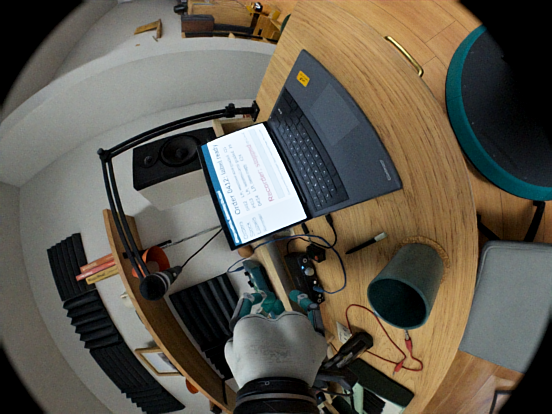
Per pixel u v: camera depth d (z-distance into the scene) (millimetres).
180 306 517
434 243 121
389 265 140
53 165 279
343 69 131
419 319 95
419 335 149
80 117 257
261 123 341
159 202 409
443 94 228
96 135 409
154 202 393
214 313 560
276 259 724
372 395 215
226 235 328
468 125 148
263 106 348
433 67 188
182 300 529
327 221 301
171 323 463
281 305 211
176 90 491
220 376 537
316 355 85
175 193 415
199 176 400
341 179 225
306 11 91
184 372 337
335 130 192
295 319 106
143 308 344
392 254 187
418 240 143
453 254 101
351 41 92
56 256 278
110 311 397
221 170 333
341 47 108
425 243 134
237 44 399
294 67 183
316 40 125
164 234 552
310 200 321
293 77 199
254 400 51
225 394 436
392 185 150
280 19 553
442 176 96
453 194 89
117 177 475
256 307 662
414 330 160
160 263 404
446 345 97
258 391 56
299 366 75
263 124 341
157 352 396
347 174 210
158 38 512
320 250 362
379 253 215
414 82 72
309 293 421
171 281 251
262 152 338
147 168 304
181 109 610
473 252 76
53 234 289
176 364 334
